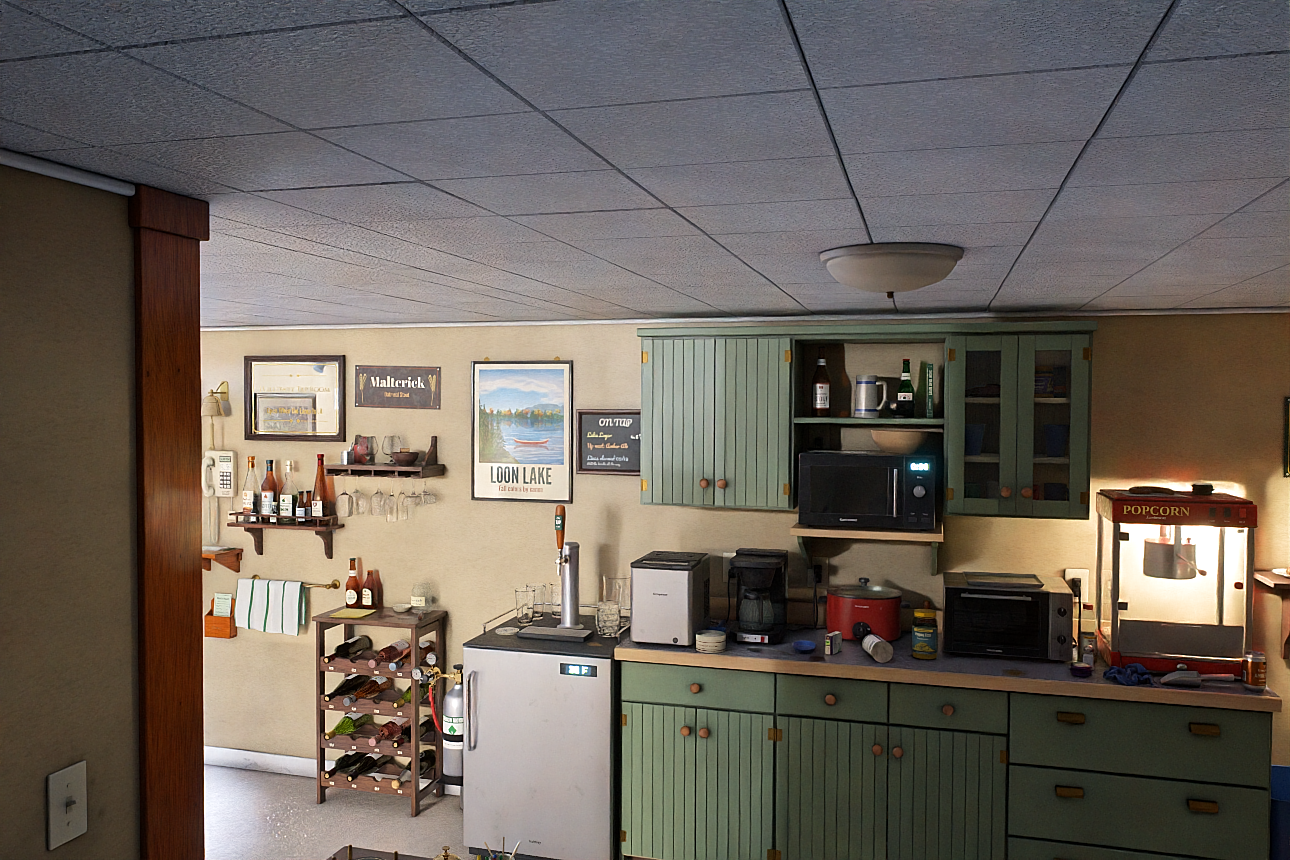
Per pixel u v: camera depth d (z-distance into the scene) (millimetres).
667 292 3300
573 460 4484
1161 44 986
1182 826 3293
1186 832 3290
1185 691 3252
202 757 1821
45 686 1513
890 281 2305
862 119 1253
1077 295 3334
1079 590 3829
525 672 3861
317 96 1168
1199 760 3274
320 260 2565
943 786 3499
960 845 3488
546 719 3842
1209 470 3782
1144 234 2107
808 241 2223
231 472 4942
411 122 1276
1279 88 1120
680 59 1034
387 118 1259
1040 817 3414
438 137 1350
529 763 3867
